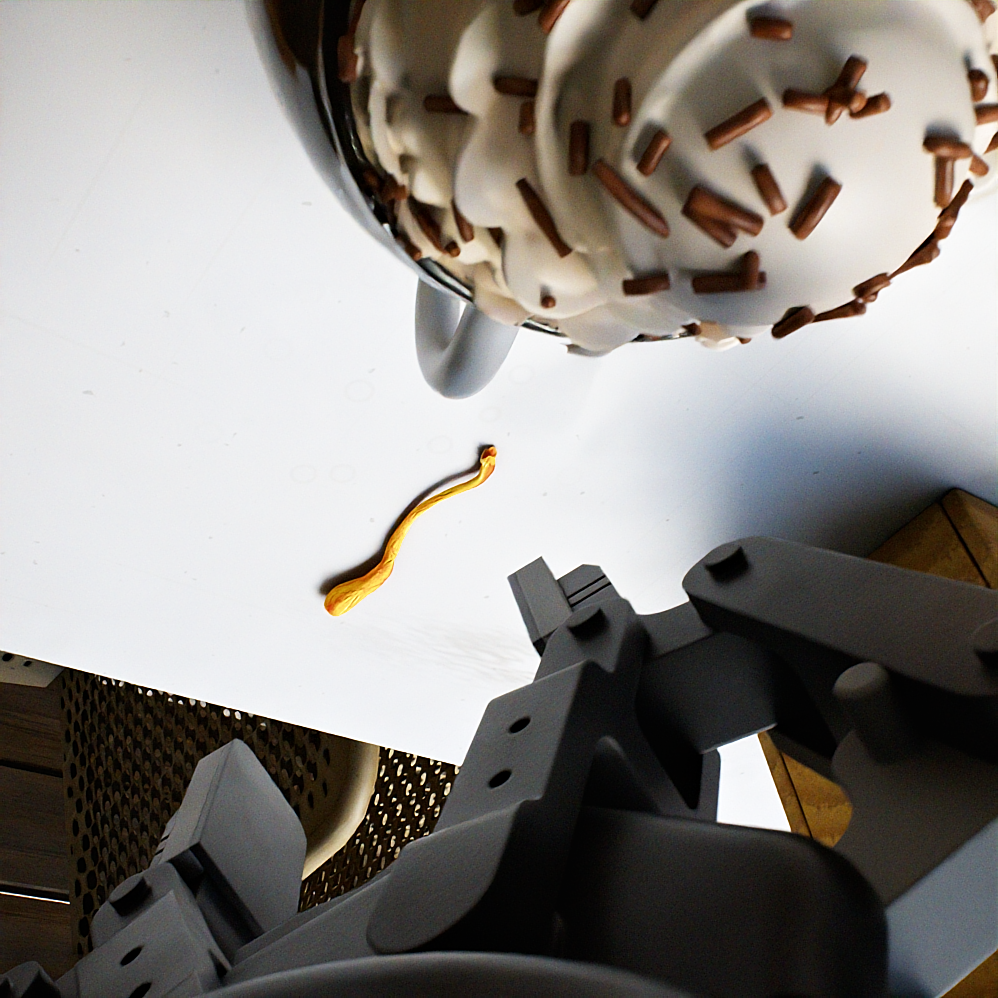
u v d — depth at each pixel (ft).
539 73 0.317
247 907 0.500
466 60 0.318
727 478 0.993
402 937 0.276
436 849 0.307
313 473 0.912
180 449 0.872
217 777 0.557
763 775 1.407
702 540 1.050
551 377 0.876
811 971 0.238
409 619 1.070
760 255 0.305
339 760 1.689
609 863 0.308
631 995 0.181
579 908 0.297
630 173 0.303
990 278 0.870
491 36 0.319
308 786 1.736
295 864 0.581
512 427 0.908
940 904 0.273
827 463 0.998
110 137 0.682
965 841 0.274
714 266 0.312
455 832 0.310
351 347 0.825
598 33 0.299
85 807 2.230
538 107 0.317
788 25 0.275
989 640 0.289
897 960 0.271
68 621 0.998
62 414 0.830
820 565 0.394
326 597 1.014
